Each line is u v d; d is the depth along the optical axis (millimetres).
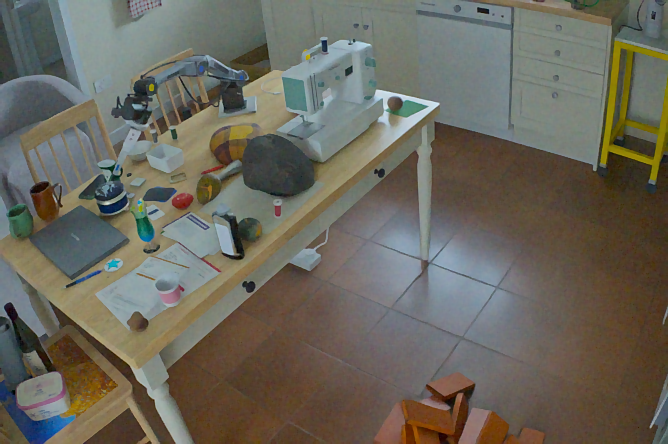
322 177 1886
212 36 4405
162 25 3986
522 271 2526
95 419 1548
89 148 3275
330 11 3671
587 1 2806
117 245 1676
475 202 2979
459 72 3325
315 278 2641
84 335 2464
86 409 1566
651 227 2655
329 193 1808
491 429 1834
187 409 2104
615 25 2682
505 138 3465
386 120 2163
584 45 2762
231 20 4508
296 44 4014
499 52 3091
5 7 4242
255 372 2231
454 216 2902
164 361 1472
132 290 1527
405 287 2533
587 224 2735
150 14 3867
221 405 2111
